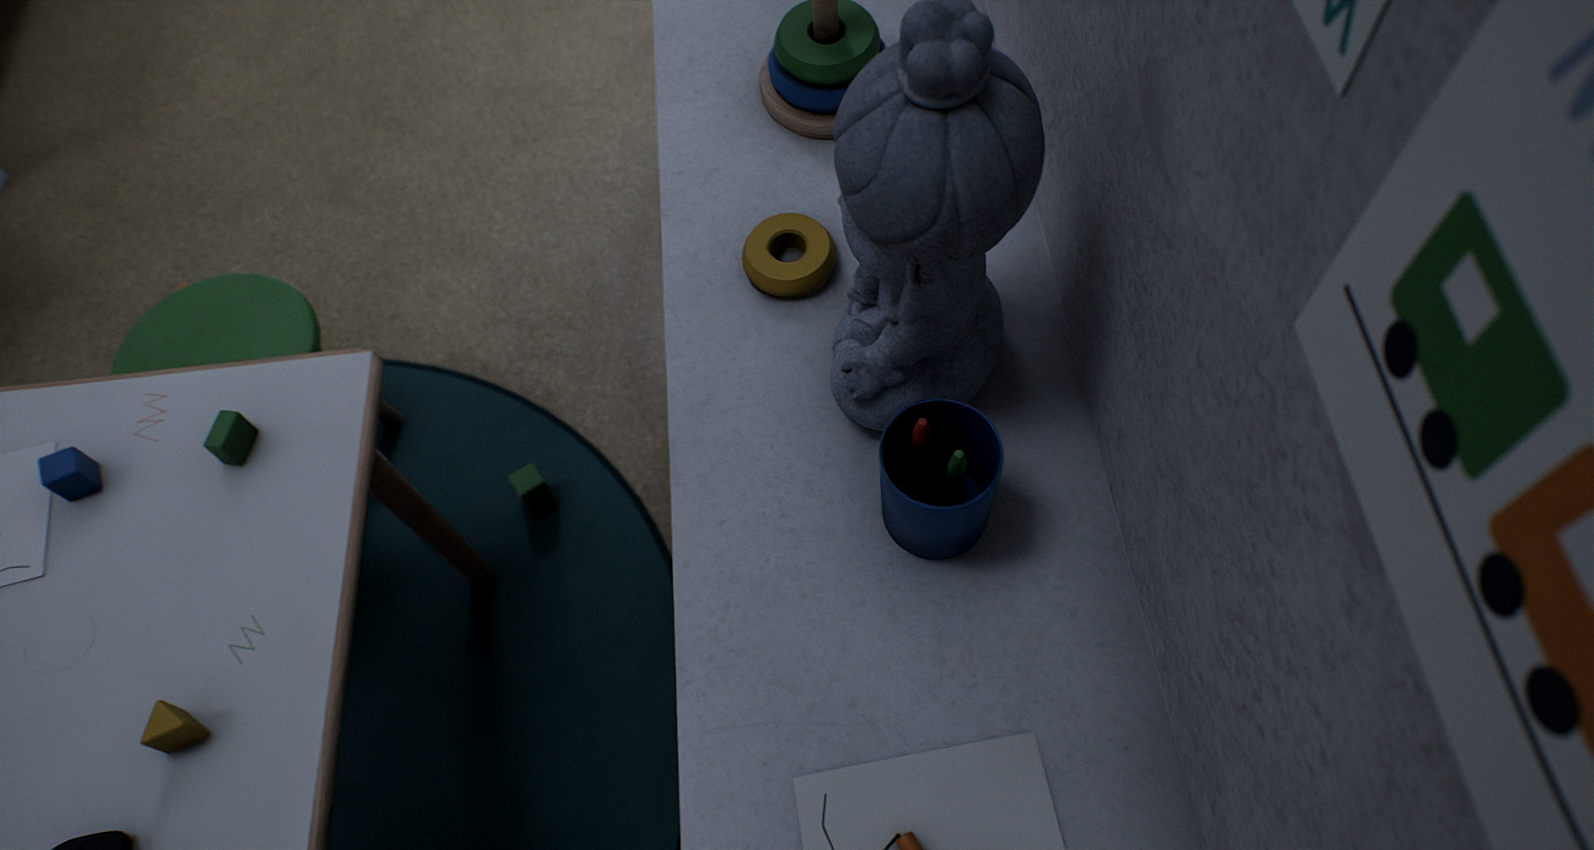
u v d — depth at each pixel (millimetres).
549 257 1824
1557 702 291
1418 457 343
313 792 898
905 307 623
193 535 1019
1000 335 735
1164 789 621
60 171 1969
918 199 543
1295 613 451
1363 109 356
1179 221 533
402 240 1856
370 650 1494
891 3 952
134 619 981
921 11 511
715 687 661
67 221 1911
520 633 1495
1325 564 419
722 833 620
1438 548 338
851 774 630
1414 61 325
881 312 685
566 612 1507
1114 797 620
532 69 2045
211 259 1855
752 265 791
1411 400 343
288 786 902
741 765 638
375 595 1533
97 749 925
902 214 551
